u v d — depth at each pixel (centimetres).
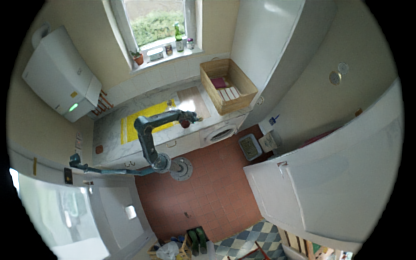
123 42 66.2
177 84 121.3
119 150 87.3
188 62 102.7
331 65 48.6
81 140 69.6
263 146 177.6
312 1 16.2
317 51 56.4
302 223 47.2
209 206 140.8
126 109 108.2
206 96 116.0
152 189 148.7
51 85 22.3
